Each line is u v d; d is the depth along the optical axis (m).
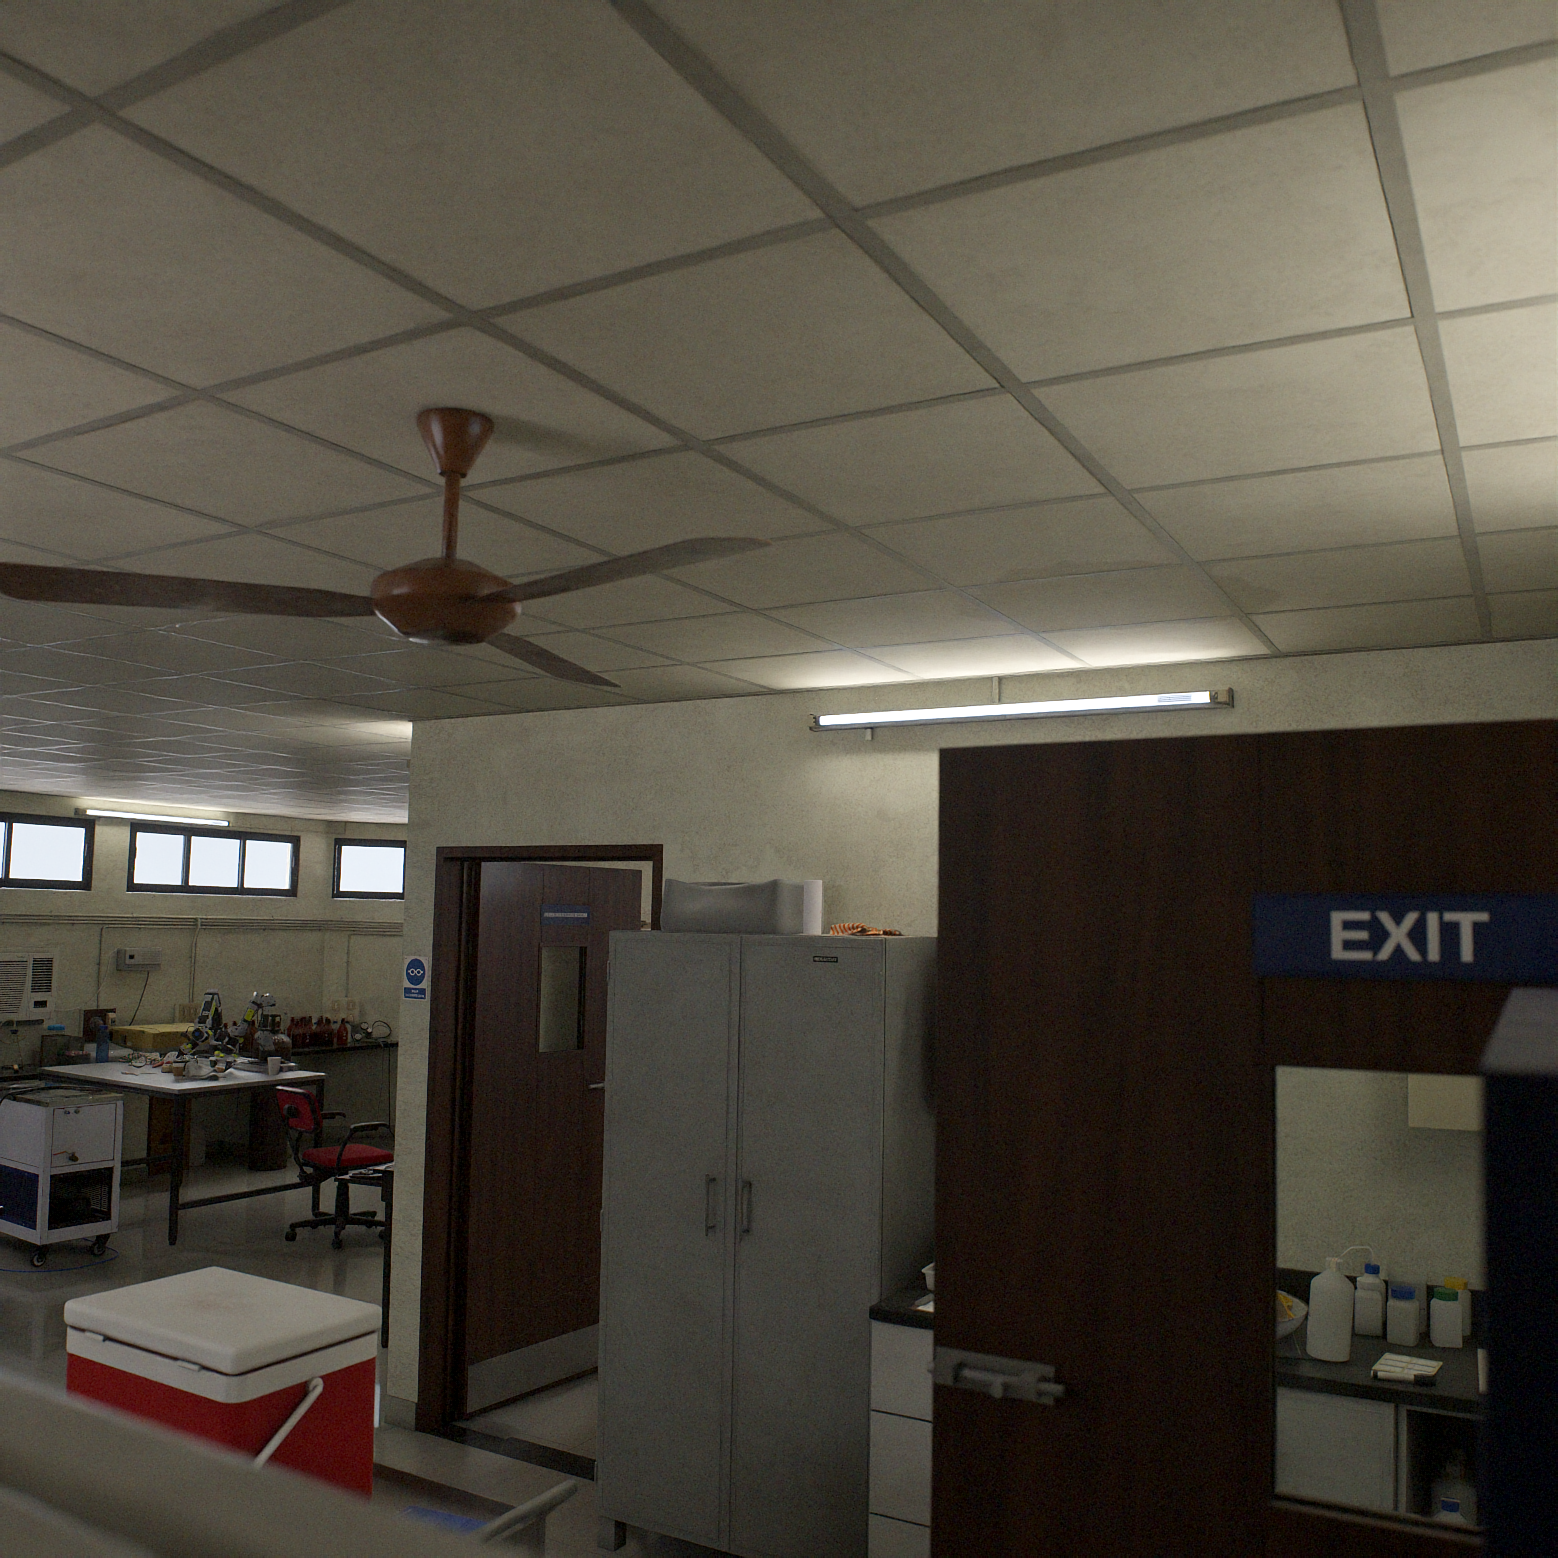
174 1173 7.272
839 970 3.671
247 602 1.852
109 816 9.288
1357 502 2.241
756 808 4.309
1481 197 1.278
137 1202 8.256
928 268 1.466
